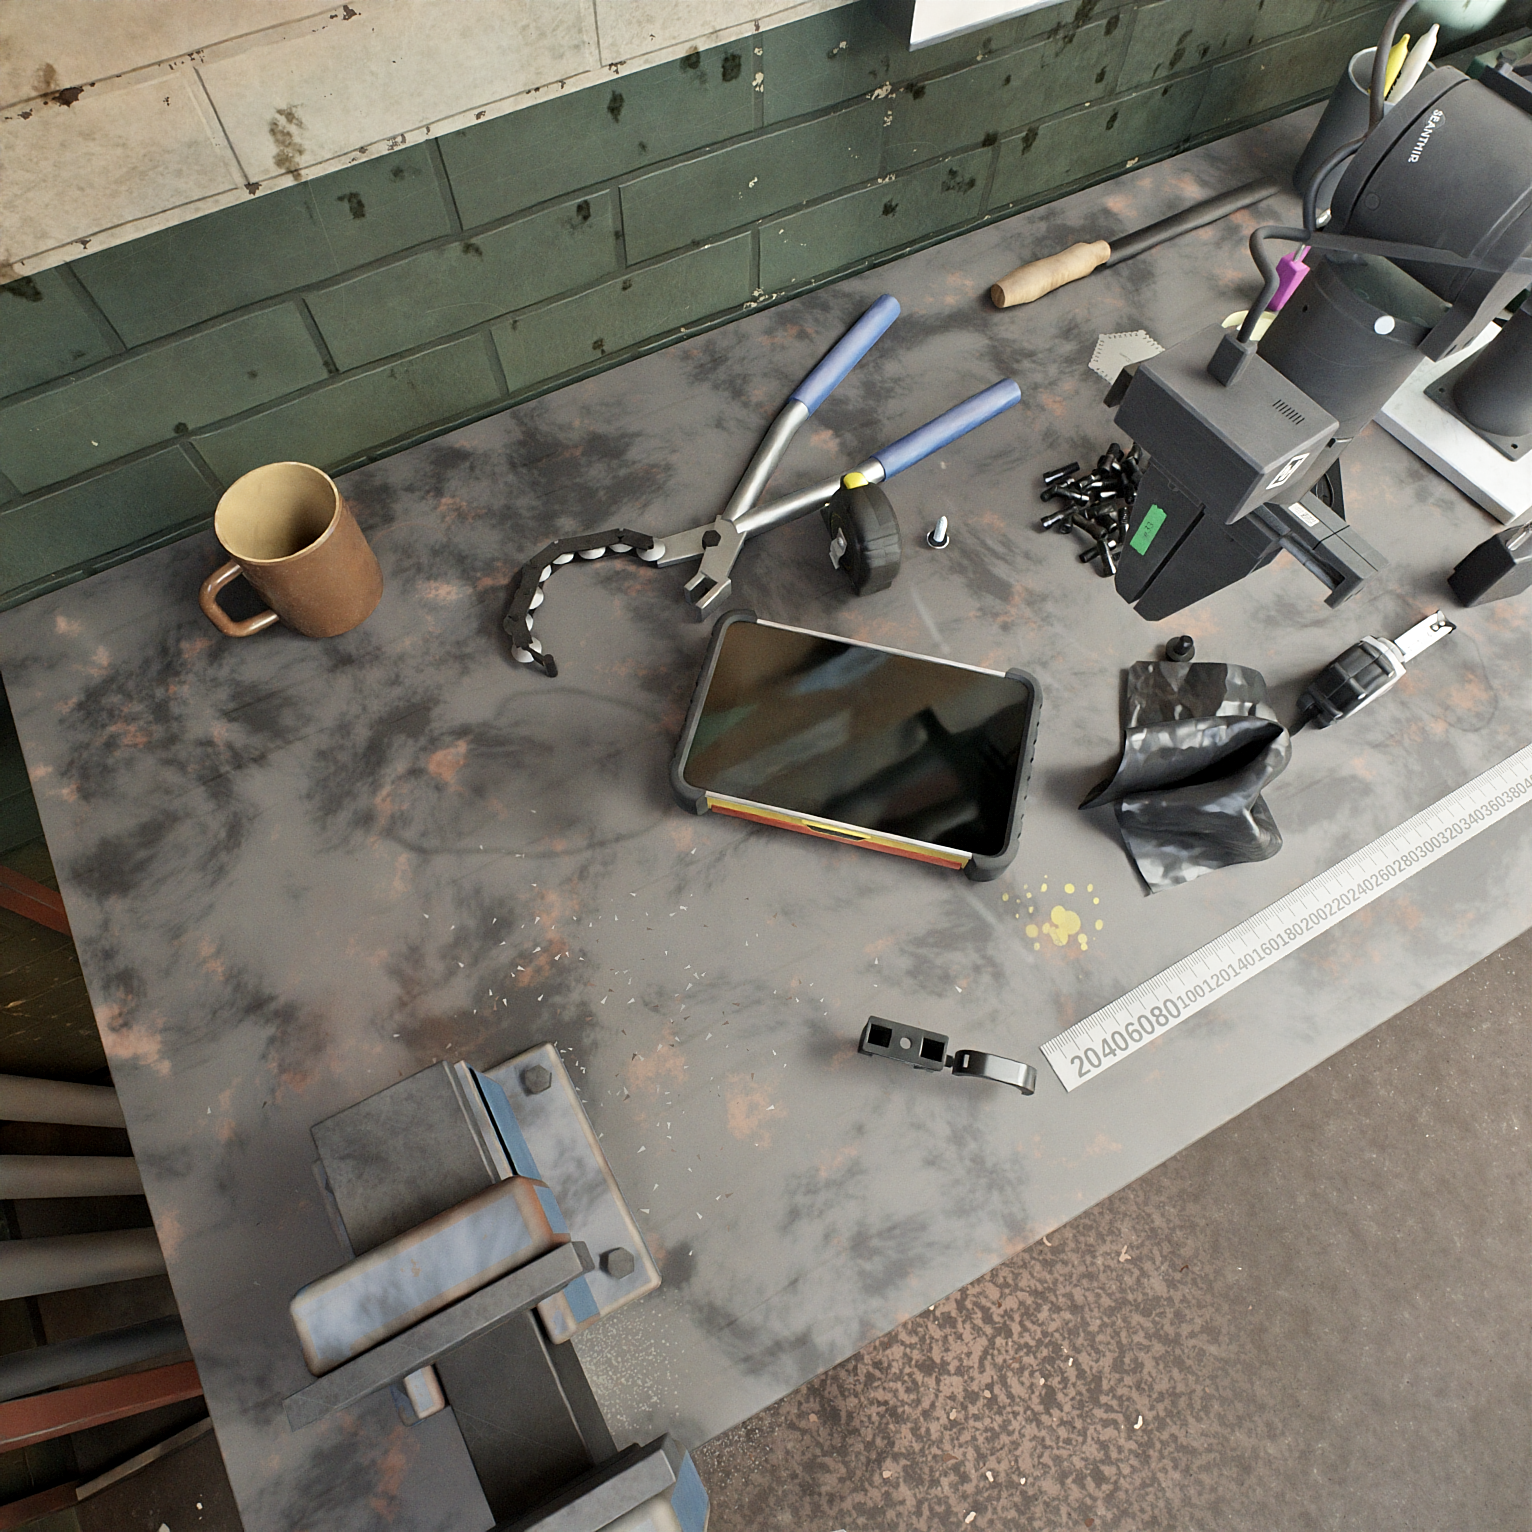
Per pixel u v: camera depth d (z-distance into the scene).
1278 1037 0.632
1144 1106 0.616
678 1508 0.411
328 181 0.618
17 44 0.490
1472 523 0.790
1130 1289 1.385
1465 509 0.795
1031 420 0.825
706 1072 0.621
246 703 0.717
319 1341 0.416
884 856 0.677
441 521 0.780
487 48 0.599
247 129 0.572
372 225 0.654
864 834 0.651
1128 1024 0.634
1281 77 0.950
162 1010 0.632
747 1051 0.627
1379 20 0.948
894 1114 0.613
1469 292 0.369
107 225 0.578
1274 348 0.427
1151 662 0.724
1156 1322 1.369
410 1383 0.463
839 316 0.868
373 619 0.745
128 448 0.699
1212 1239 1.411
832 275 0.889
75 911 0.656
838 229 0.848
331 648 0.735
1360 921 0.662
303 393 0.732
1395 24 0.390
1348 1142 1.463
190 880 0.665
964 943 0.654
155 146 0.557
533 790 0.693
